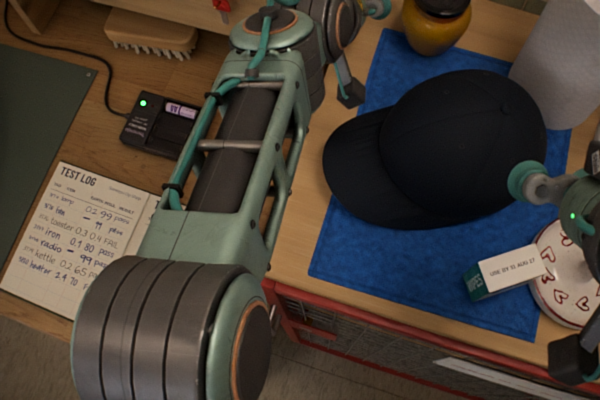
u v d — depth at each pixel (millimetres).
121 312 286
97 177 859
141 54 939
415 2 691
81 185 856
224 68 437
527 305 668
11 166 879
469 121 602
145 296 291
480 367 801
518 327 660
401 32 794
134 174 870
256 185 355
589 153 357
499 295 673
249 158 386
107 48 946
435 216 680
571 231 357
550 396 864
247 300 304
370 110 756
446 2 681
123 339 280
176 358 271
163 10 754
